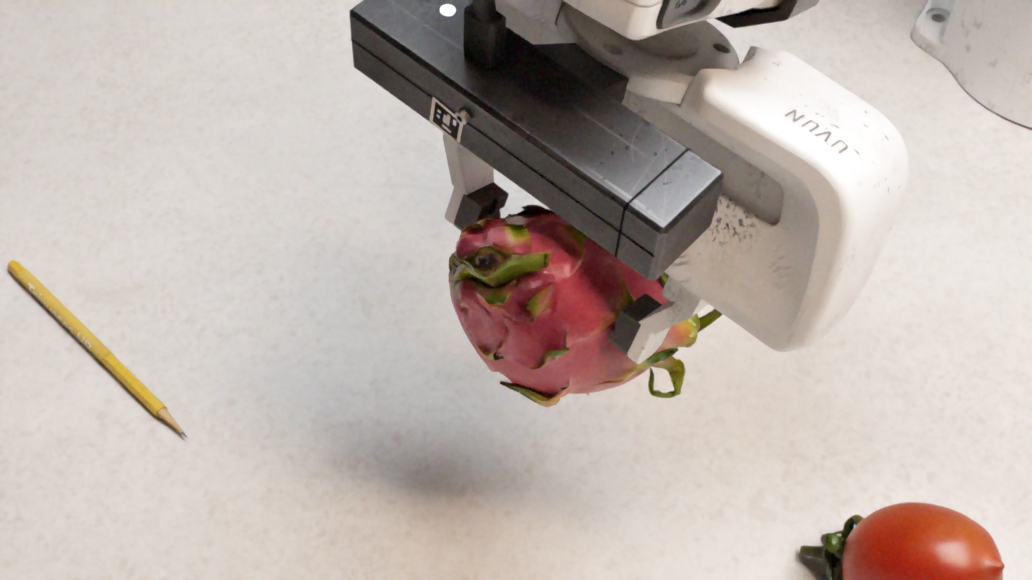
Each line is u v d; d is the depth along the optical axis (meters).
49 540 0.637
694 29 0.453
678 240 0.380
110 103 0.838
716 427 0.677
